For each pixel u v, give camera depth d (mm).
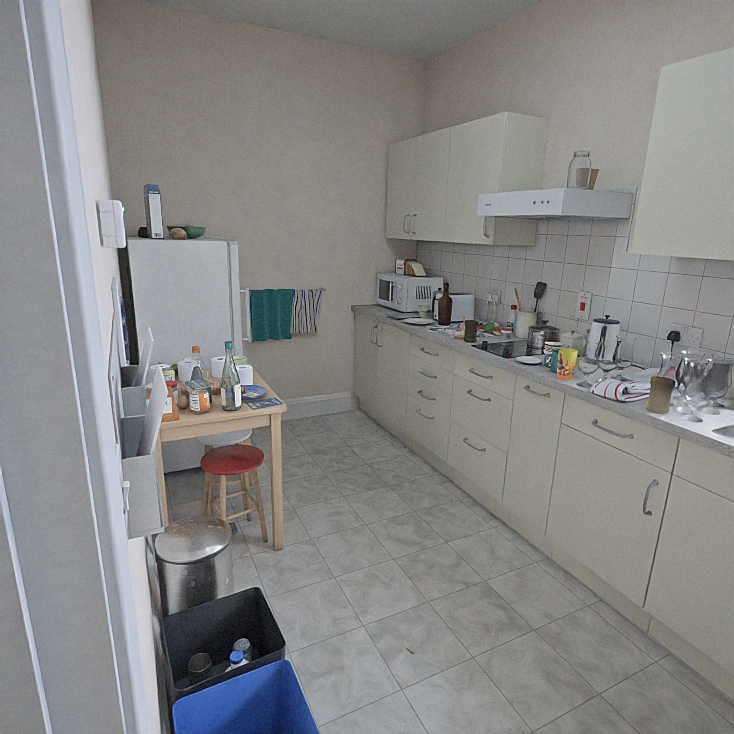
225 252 2814
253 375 2584
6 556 293
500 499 2545
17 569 301
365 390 3931
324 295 3843
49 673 334
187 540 1724
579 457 2055
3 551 291
